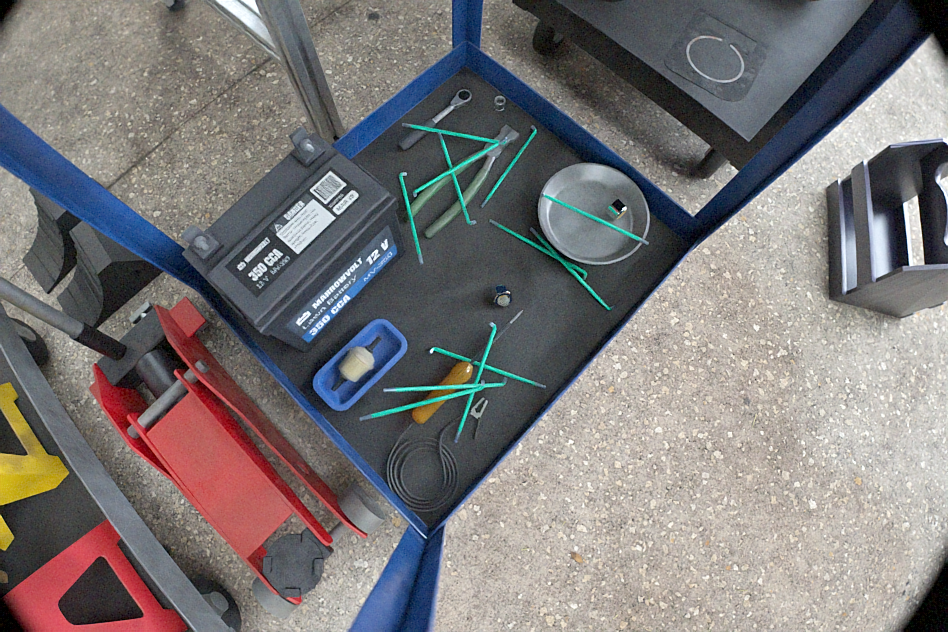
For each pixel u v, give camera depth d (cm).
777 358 73.3
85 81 87.1
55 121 84.5
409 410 58.4
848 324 75.0
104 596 51.4
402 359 60.1
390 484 55.6
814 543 65.5
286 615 58.5
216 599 58.0
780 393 71.8
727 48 75.0
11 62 89.6
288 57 60.7
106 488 53.2
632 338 73.9
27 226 78.1
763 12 77.8
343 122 84.0
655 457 69.1
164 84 86.5
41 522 53.4
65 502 54.3
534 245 63.9
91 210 41.2
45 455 54.3
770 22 77.2
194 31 90.3
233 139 83.0
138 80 86.9
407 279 63.0
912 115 88.1
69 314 73.1
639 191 63.0
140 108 85.0
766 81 73.3
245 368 71.9
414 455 56.9
